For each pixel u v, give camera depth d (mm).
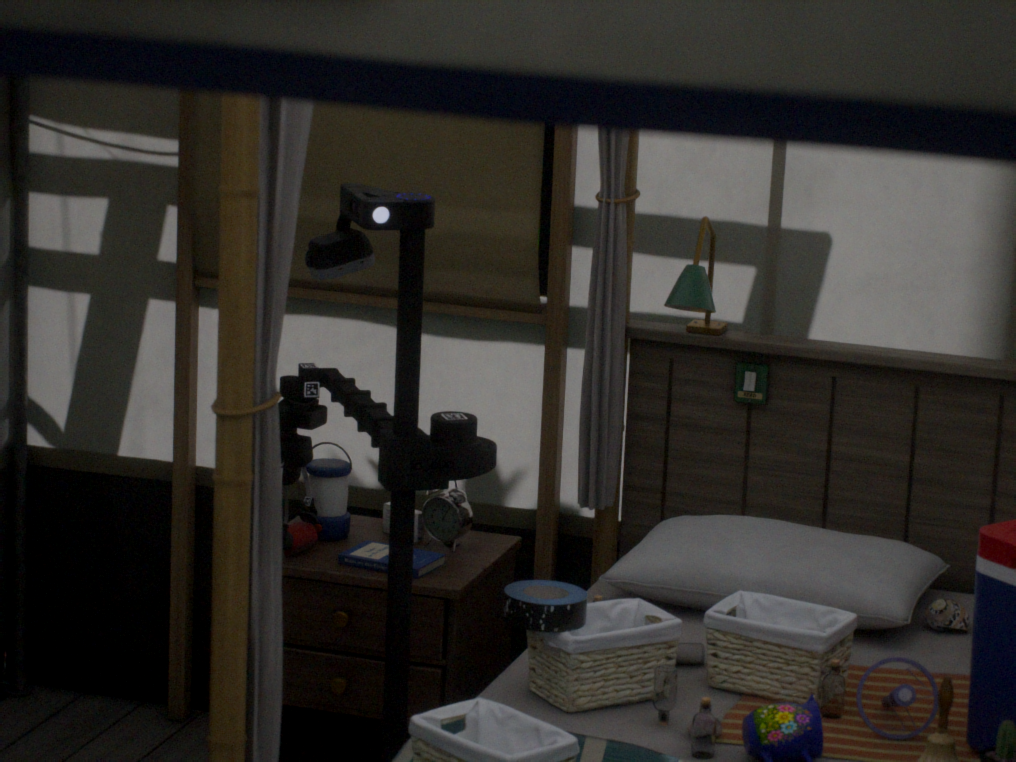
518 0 1768
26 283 6618
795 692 5295
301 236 6343
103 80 1864
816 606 5399
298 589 5998
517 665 5464
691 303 5884
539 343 6321
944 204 6004
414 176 6231
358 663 5992
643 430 6182
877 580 5692
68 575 6790
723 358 6098
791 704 5018
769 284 6144
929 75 1714
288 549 6021
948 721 5262
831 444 6066
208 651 6727
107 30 1867
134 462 6680
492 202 6196
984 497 5993
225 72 1837
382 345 6439
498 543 6202
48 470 6744
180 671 6683
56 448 6722
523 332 6327
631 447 6198
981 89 1707
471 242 6228
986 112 1703
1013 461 5959
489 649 6167
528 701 5274
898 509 6052
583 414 6077
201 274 6473
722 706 5294
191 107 6390
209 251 6432
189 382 6528
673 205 6172
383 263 6302
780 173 6091
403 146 6226
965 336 6043
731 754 5062
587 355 6052
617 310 6037
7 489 6764
